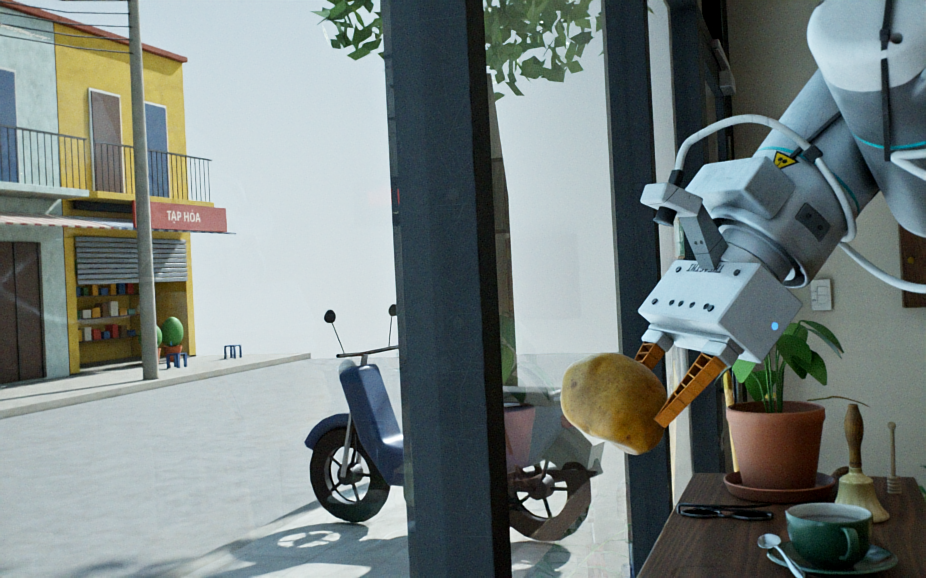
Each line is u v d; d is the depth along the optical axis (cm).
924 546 123.9
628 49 182.5
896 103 66.3
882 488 156.1
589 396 75.3
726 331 73.5
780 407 155.3
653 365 83.1
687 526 139.1
